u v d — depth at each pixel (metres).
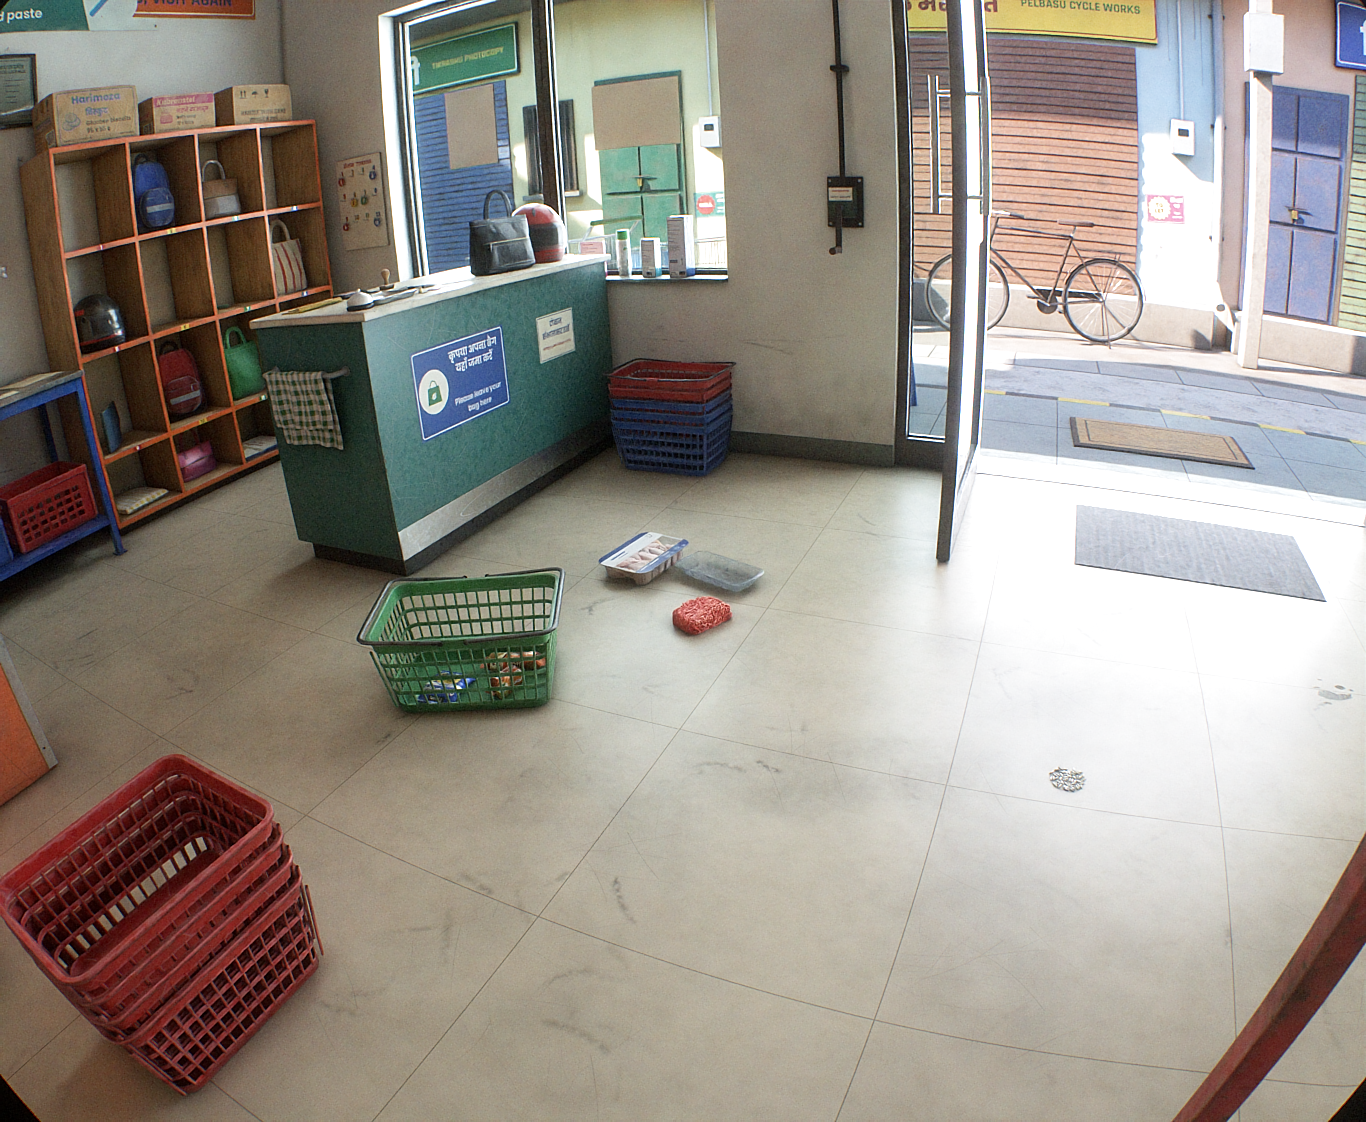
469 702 1.920
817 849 1.472
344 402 2.416
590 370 3.486
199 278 3.361
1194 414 3.995
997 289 6.548
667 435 3.327
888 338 3.131
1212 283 5.883
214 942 0.977
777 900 1.363
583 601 2.425
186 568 2.789
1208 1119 0.391
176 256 3.381
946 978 1.168
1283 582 2.224
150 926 0.862
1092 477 3.158
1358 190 4.976
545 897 1.392
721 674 2.037
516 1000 1.180
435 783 1.691
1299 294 5.577
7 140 2.455
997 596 2.310
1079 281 6.496
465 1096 1.006
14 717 1.558
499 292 2.833
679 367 3.479
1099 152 5.937
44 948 0.927
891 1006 1.132
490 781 1.696
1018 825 1.471
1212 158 5.517
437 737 1.842
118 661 2.170
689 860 1.467
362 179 3.825
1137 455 3.392
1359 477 3.064
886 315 3.096
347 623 2.360
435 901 1.380
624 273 3.498
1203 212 5.753
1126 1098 0.894
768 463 3.462
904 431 3.304
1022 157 6.257
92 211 2.949
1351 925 0.301
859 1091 0.995
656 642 2.194
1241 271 5.772
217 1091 0.952
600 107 3.335
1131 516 2.770
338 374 2.324
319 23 3.546
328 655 2.193
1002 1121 0.907
